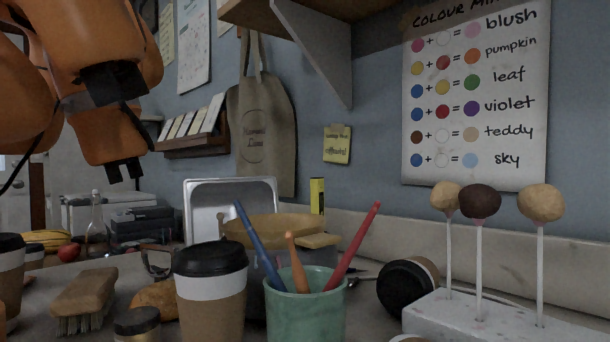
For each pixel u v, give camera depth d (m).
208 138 0.978
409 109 0.547
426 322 0.268
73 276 0.532
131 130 0.366
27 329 0.359
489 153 0.452
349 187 0.659
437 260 0.501
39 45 0.504
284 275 0.281
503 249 0.429
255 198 0.677
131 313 0.317
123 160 0.367
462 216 0.489
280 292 0.231
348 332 0.341
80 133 0.337
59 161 1.636
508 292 0.426
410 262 0.368
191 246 0.295
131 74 0.246
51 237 1.110
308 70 0.740
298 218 0.489
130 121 0.367
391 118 0.578
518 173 0.424
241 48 0.882
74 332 0.345
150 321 0.304
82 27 0.191
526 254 0.409
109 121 0.345
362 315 0.378
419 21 0.528
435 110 0.512
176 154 1.341
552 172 0.402
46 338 0.339
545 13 0.399
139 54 0.231
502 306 0.284
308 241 0.350
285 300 0.229
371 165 0.616
